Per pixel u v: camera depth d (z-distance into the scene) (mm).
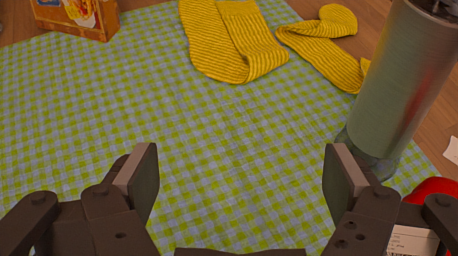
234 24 509
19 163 356
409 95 272
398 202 100
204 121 405
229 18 516
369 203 101
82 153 369
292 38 496
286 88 442
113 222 85
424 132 410
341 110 424
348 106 428
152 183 142
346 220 85
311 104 428
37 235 91
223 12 525
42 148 370
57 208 103
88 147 374
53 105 409
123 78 442
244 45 476
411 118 290
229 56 469
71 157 365
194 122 403
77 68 451
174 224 326
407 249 101
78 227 103
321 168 371
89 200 103
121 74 446
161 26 513
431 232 96
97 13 449
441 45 232
